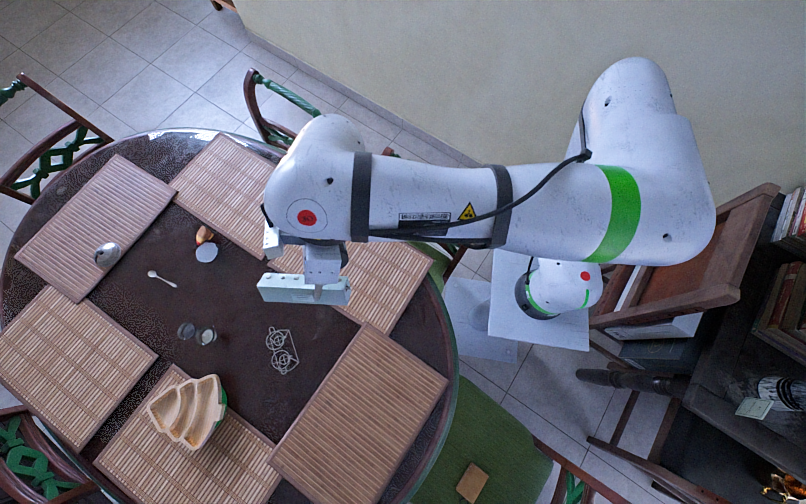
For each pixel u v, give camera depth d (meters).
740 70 0.879
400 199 0.338
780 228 0.990
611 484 1.482
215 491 0.830
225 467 0.846
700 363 0.906
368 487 0.832
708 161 1.123
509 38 1.185
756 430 0.838
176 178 1.108
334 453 0.856
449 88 1.560
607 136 0.421
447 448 1.115
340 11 1.571
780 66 0.827
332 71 2.025
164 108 2.128
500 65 1.297
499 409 1.163
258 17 2.022
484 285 1.752
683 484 1.012
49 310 0.971
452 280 1.761
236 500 0.824
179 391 0.856
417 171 0.350
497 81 1.367
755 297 0.943
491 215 0.344
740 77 0.891
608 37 0.998
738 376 0.878
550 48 1.128
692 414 1.124
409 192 0.339
